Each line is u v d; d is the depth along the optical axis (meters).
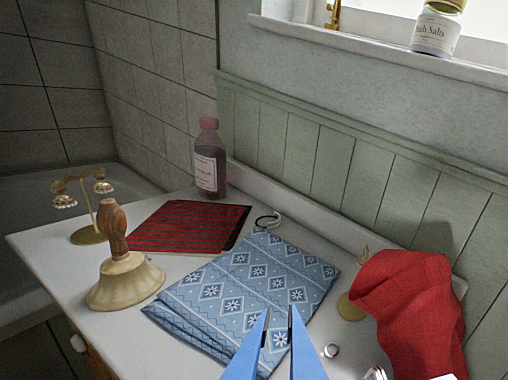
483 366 0.499
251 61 0.553
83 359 0.605
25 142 0.786
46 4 0.723
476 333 0.483
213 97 0.634
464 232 0.432
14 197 0.761
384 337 0.314
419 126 0.426
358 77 0.450
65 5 0.754
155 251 0.408
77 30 0.793
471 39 0.475
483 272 0.438
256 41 0.531
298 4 0.557
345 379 0.315
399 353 0.307
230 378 0.095
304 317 0.369
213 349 0.302
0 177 0.760
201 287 0.364
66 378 0.587
